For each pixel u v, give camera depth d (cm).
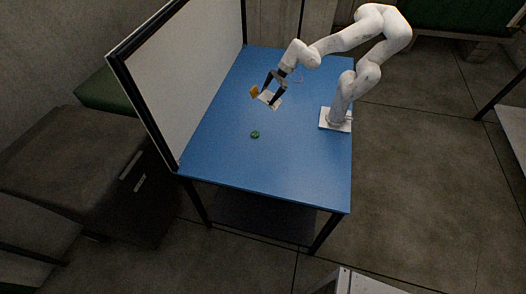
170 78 103.5
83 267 177.9
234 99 155.2
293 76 169.5
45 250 168.2
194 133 137.4
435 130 256.1
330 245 184.6
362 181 219.0
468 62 333.2
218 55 150.1
